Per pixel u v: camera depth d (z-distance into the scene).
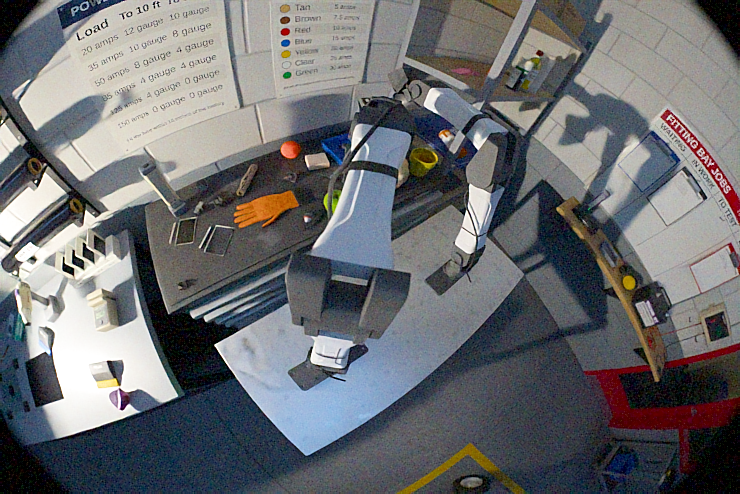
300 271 0.164
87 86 0.234
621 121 0.718
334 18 0.504
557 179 1.276
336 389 0.474
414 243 0.726
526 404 1.222
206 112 0.572
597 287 1.208
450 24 0.698
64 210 0.343
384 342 0.555
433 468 0.937
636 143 0.688
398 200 0.816
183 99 0.483
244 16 0.371
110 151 0.428
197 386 0.574
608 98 0.716
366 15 0.536
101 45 0.181
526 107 1.221
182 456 0.713
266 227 0.684
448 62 0.824
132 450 0.579
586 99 0.838
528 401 1.236
